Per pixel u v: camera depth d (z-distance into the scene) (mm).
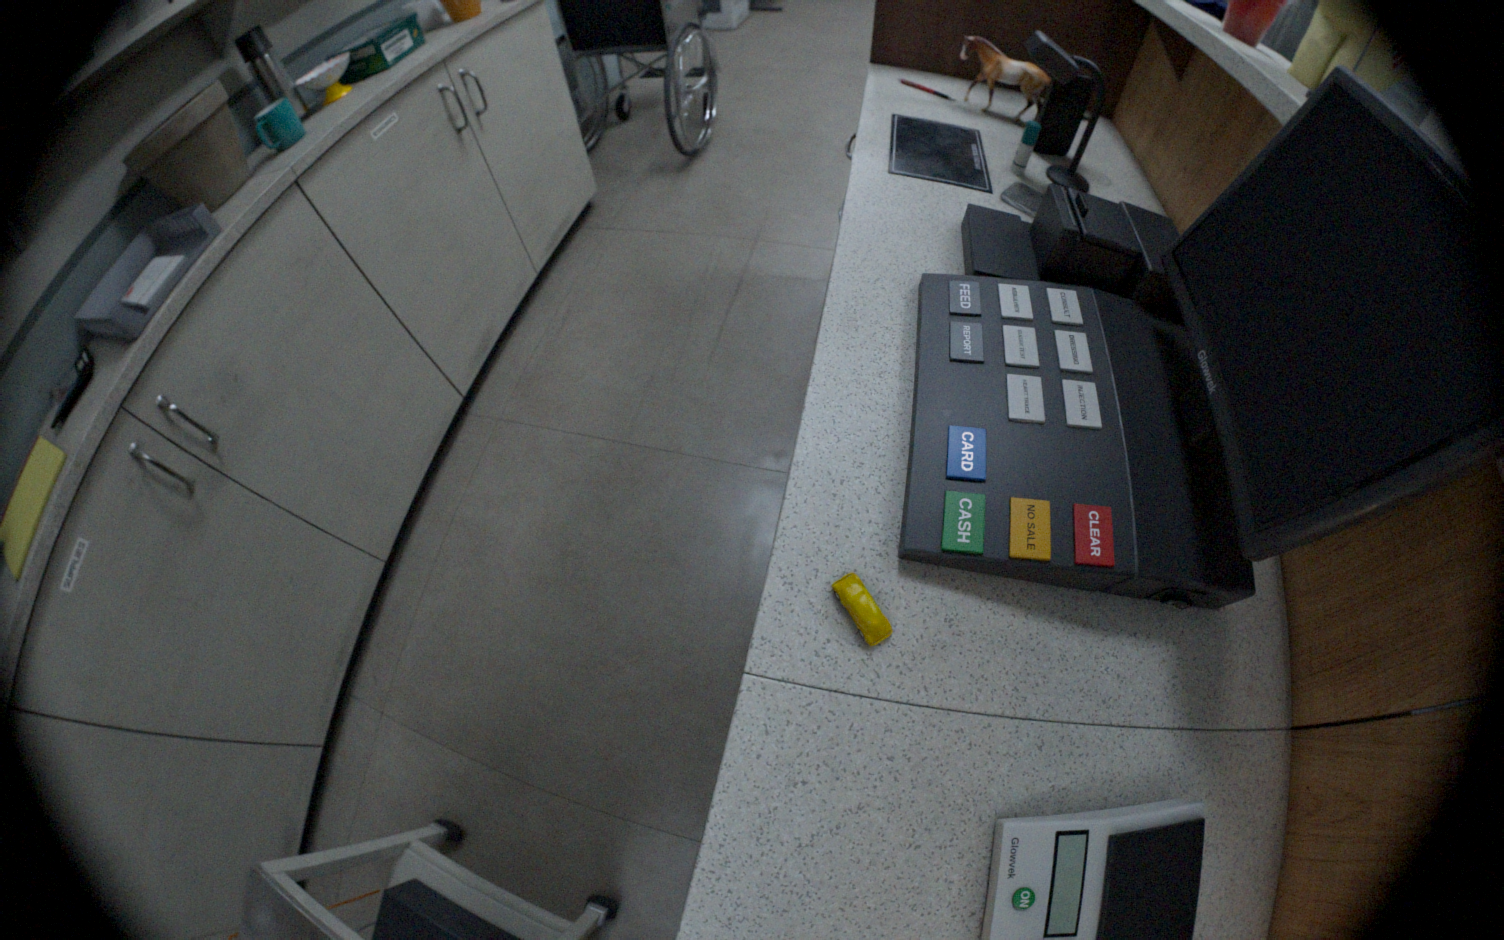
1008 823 302
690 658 1090
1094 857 263
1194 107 539
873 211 642
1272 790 282
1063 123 673
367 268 898
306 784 836
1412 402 145
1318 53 264
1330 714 262
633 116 2263
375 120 773
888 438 478
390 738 998
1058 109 650
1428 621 179
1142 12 600
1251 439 280
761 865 318
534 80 1220
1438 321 123
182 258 501
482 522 1260
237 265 591
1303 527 221
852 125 2118
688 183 1905
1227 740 316
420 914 576
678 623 1127
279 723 780
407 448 1156
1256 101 391
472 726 1020
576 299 1616
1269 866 246
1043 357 459
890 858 314
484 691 1059
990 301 509
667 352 1484
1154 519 361
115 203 460
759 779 349
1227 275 317
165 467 503
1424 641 179
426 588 1179
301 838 831
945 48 846
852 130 2092
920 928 284
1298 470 232
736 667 1077
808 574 423
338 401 907
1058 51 491
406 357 1090
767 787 346
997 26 761
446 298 1180
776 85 2377
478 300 1312
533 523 1253
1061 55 494
